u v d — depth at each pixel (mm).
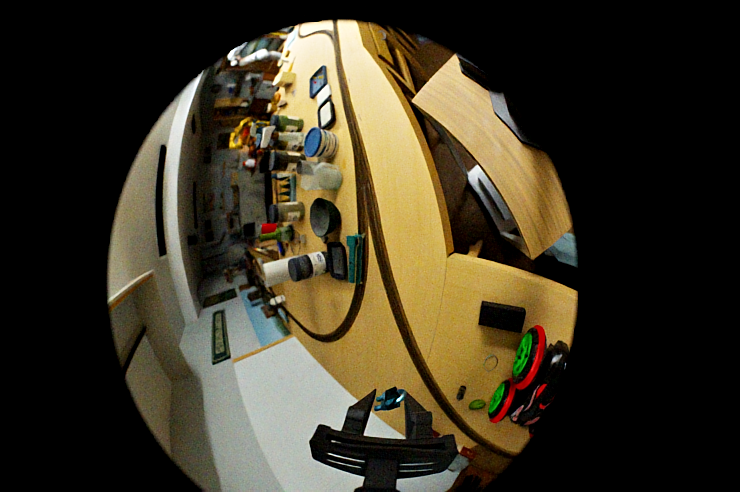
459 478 229
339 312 701
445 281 331
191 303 1488
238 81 1409
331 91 395
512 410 143
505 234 535
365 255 503
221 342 1205
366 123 359
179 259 1296
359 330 623
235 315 1705
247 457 424
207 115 1960
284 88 630
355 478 386
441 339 363
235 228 4186
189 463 217
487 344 261
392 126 308
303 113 558
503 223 660
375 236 456
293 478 372
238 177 3565
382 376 577
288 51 440
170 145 740
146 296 501
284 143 548
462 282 297
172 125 608
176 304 1267
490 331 254
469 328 297
